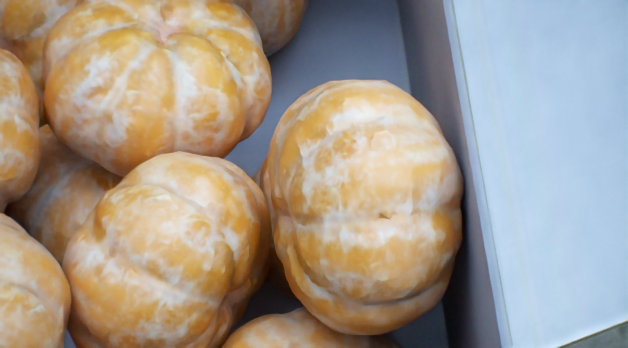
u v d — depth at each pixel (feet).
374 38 1.645
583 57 1.092
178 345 1.202
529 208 1.054
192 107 1.280
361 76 1.614
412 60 1.550
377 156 1.105
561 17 1.121
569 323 0.992
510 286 1.032
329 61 1.628
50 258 1.176
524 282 1.027
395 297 1.126
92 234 1.209
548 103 1.090
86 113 1.280
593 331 0.979
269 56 1.636
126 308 1.175
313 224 1.122
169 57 1.286
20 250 1.153
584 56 1.092
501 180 1.080
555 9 1.128
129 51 1.279
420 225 1.115
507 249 1.048
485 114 1.118
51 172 1.380
